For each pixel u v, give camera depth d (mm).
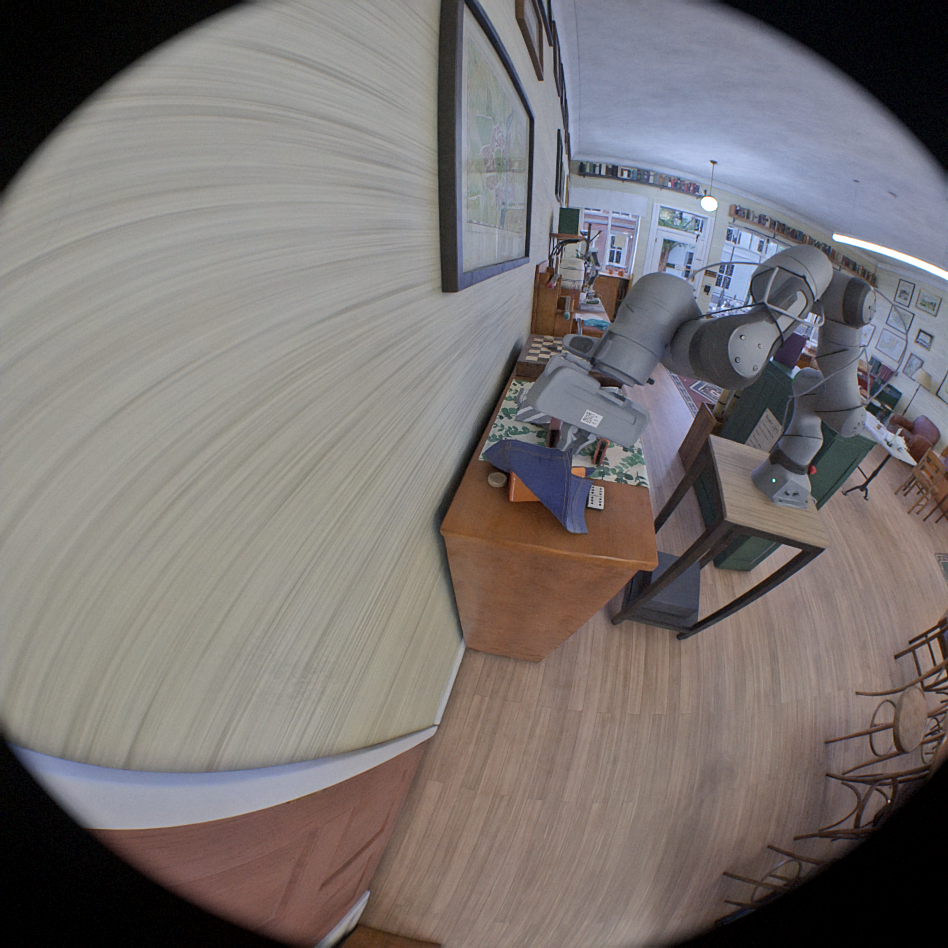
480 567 555
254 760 122
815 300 281
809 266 246
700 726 807
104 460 66
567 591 552
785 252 270
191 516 111
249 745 123
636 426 450
